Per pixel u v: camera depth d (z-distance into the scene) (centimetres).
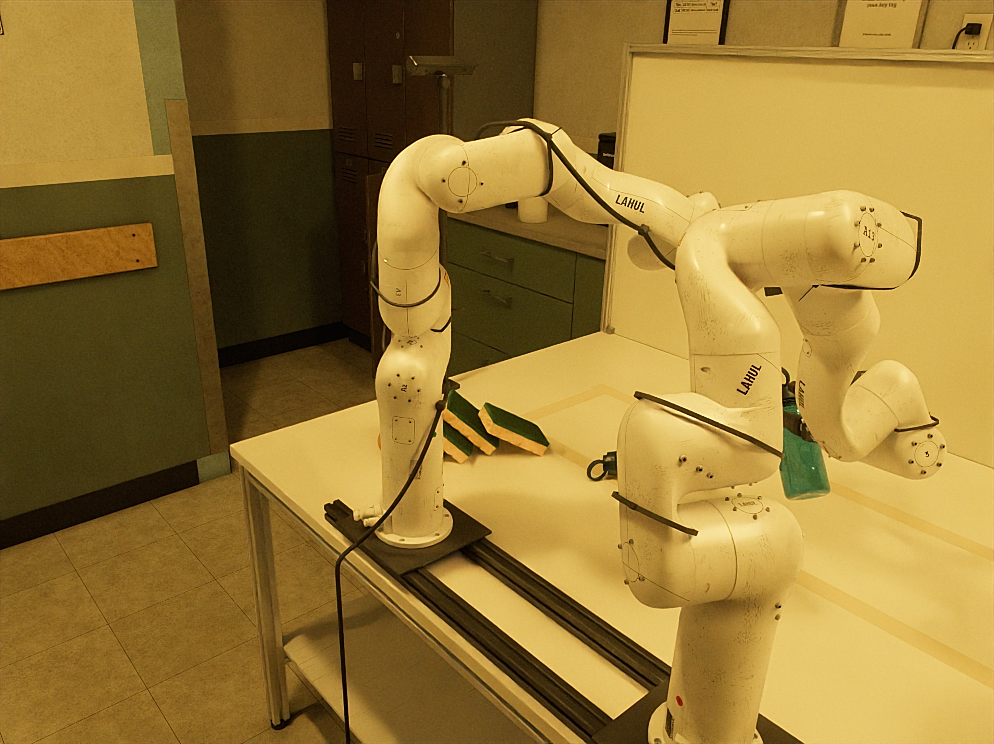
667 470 68.9
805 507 140.0
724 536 71.6
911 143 152.3
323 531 131.1
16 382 232.6
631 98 199.5
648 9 283.6
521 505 138.2
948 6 212.9
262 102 356.9
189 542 250.2
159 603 222.9
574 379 191.4
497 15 310.4
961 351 154.4
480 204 97.6
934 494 145.3
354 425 165.5
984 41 208.1
